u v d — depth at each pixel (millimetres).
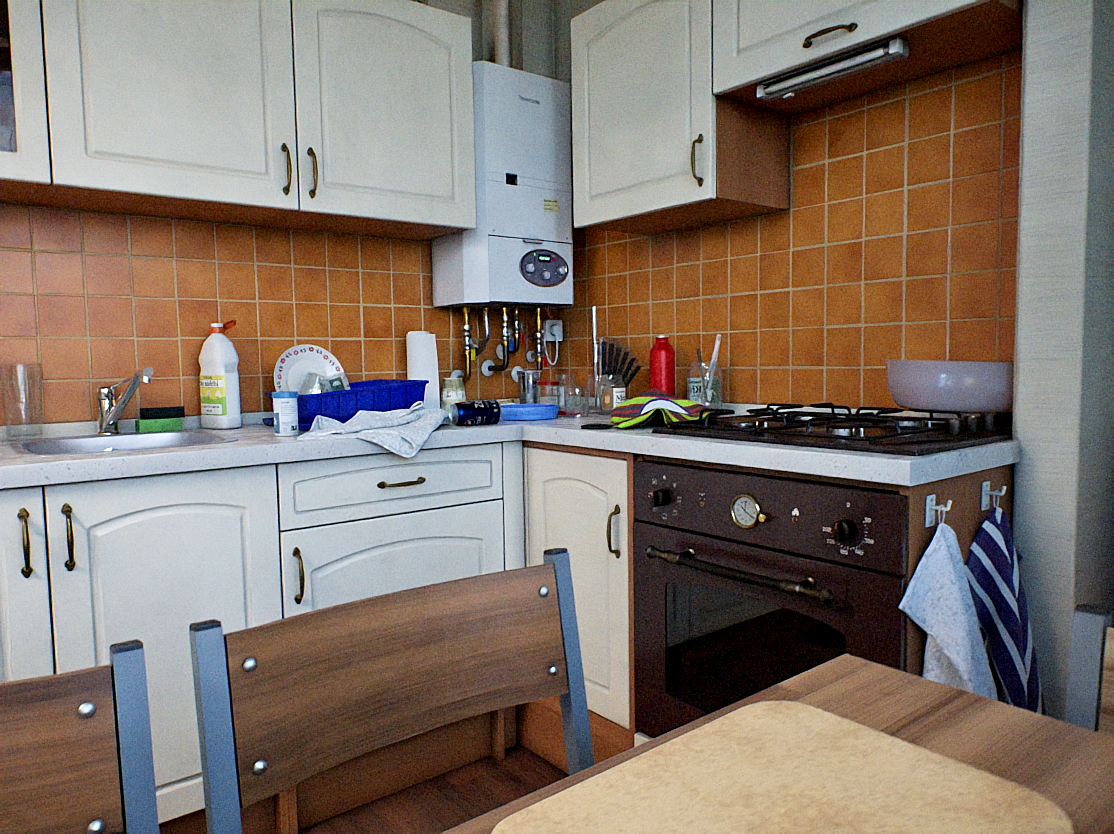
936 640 1211
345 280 2262
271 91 1813
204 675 599
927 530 1245
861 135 1827
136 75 1641
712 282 2200
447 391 2341
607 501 1746
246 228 2084
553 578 812
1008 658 1312
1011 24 1436
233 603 1551
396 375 2376
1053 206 1354
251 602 1575
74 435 1843
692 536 1540
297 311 2179
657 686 1642
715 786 489
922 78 1710
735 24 1727
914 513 1217
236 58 1763
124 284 1912
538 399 2388
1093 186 1332
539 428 1887
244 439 1681
